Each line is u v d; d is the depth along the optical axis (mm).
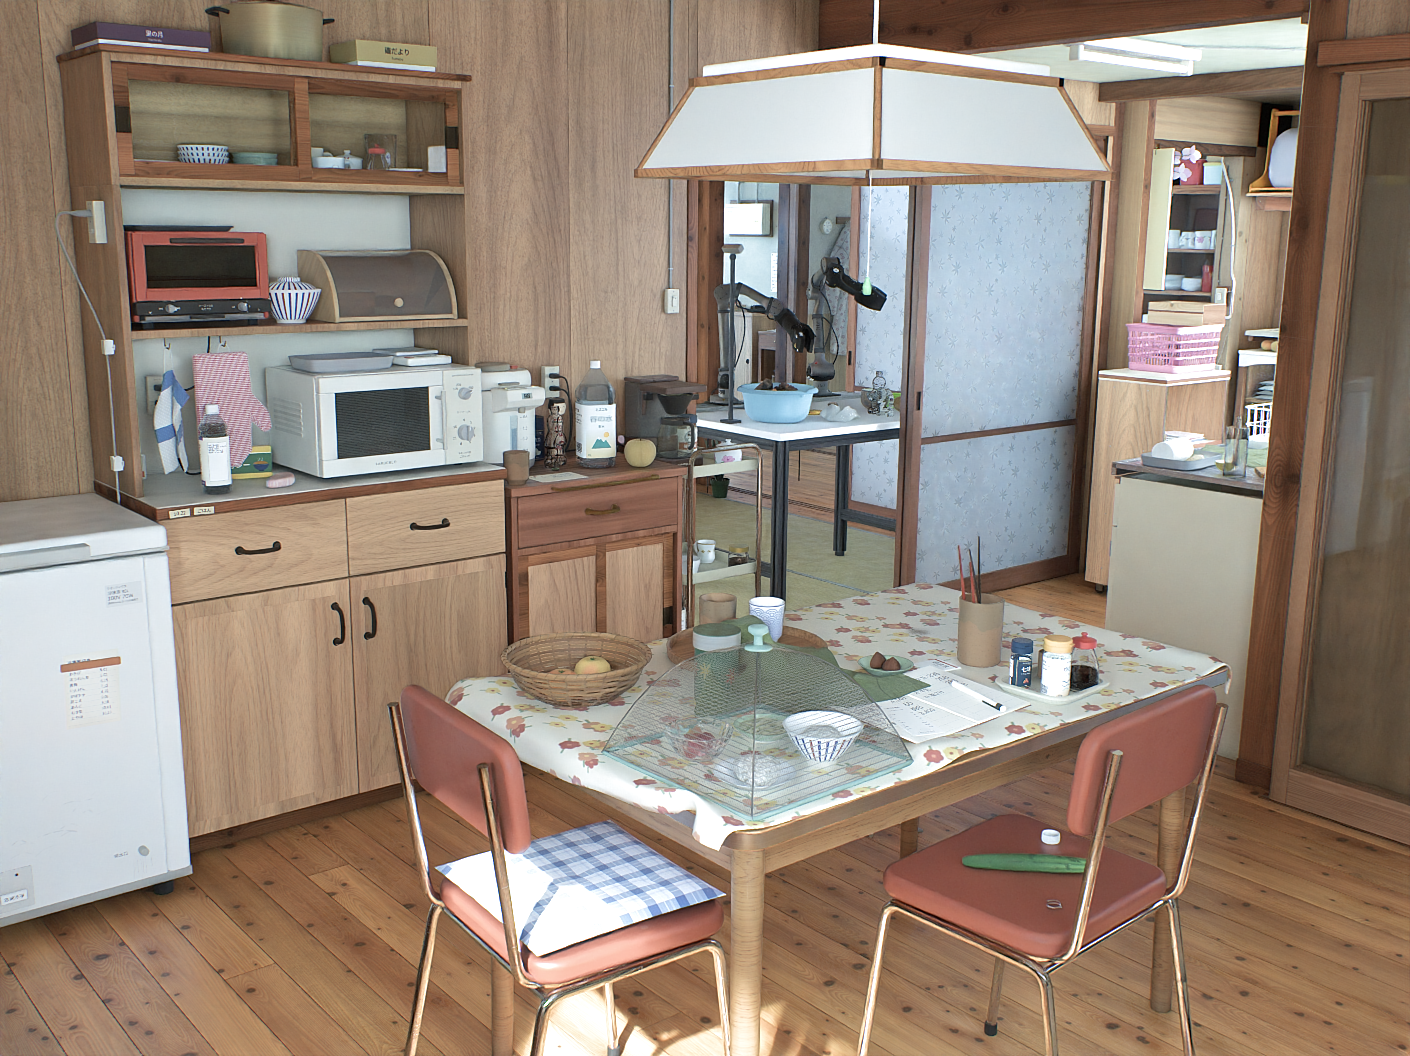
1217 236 6641
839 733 2083
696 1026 2657
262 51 3298
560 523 3843
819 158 2027
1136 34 3885
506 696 2349
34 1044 2579
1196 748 2178
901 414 5416
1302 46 4558
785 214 9580
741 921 1939
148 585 2991
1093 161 2259
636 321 4442
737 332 10864
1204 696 2145
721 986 2156
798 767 2071
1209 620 4031
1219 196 6647
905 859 2315
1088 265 5909
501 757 1882
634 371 4470
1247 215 6593
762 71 2175
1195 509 4020
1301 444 3626
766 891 3202
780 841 1876
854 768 2068
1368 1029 2668
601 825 2368
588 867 2214
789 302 9667
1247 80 5231
